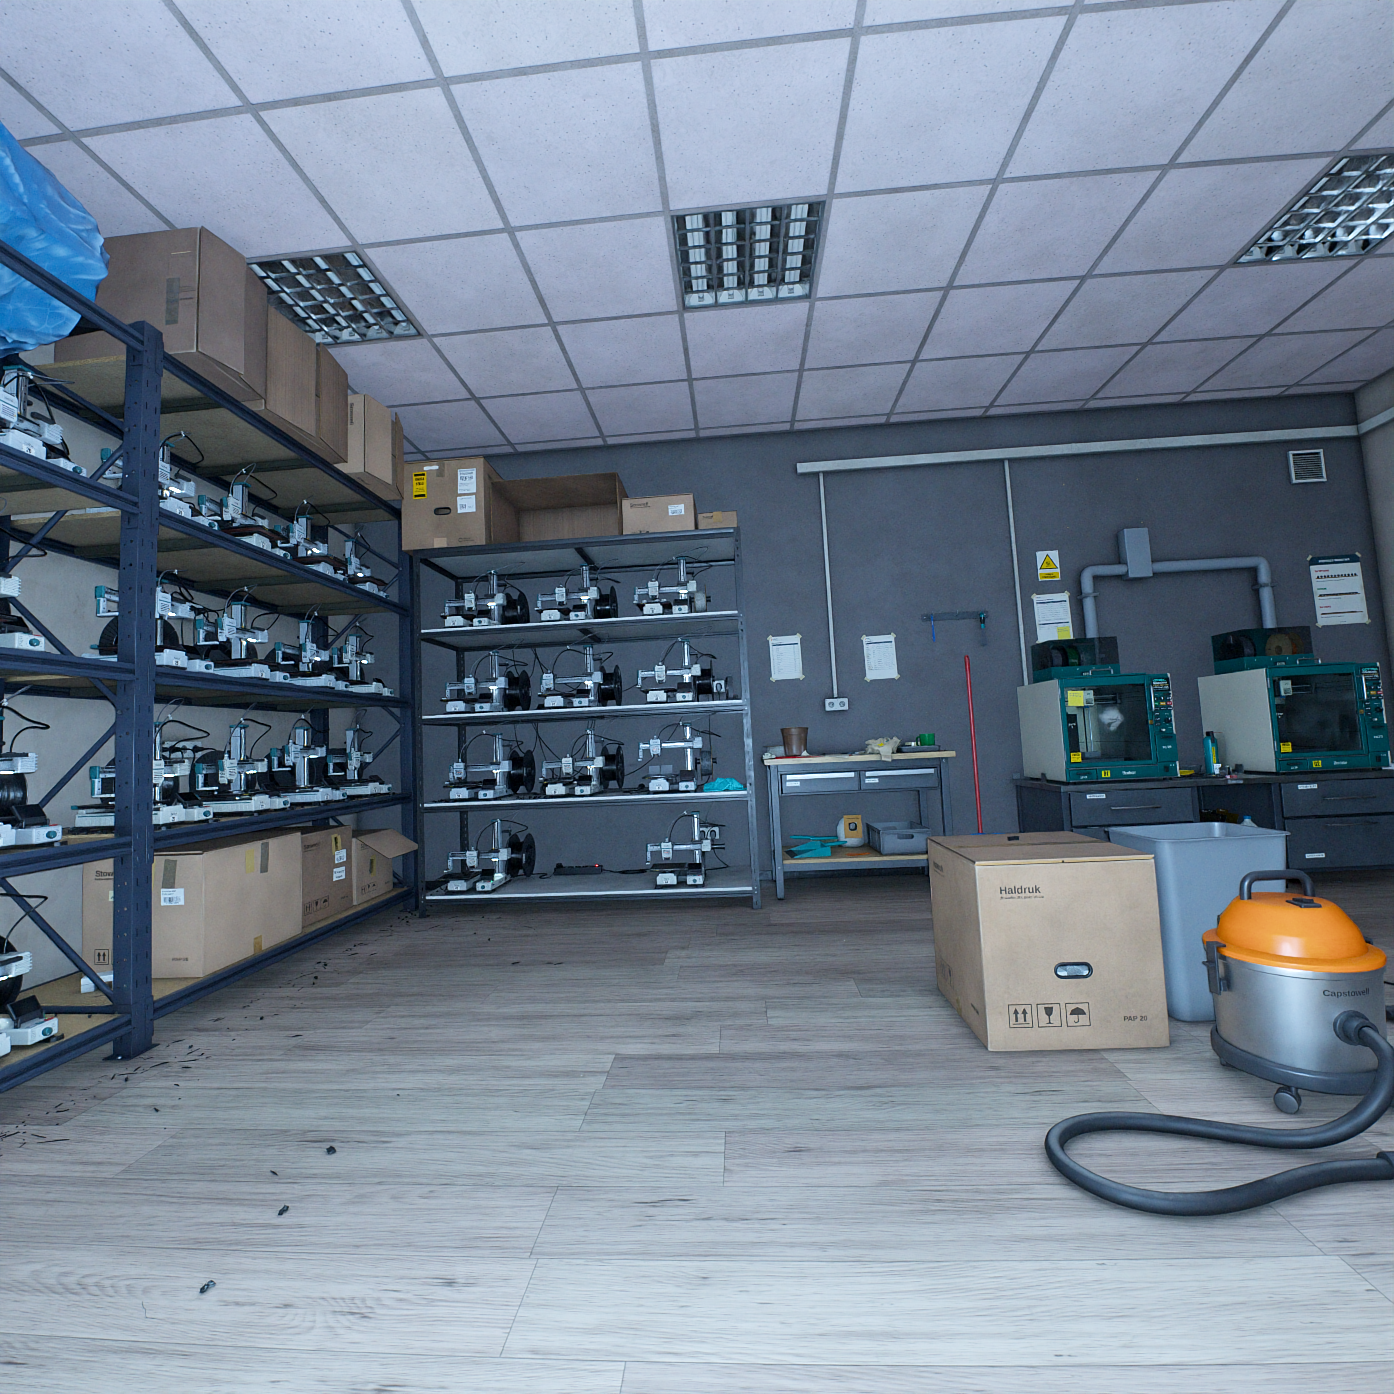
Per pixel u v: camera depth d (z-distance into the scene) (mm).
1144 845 2003
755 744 4278
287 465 3107
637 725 4345
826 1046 1897
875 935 2929
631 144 2231
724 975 2520
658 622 3643
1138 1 1827
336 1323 1023
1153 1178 1265
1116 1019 1798
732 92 2063
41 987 2283
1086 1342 930
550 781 3690
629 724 4349
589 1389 900
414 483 3801
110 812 2247
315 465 3103
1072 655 3852
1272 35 1930
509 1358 953
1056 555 4219
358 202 2408
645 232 2628
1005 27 1893
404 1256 1161
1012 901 1842
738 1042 1951
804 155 2304
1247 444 4181
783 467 4398
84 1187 1378
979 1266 1080
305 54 1877
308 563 3219
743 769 4272
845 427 4384
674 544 3866
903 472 4335
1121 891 1821
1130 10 1853
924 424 4348
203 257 2309
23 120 2009
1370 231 2824
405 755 3872
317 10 1764
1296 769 3404
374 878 3592
